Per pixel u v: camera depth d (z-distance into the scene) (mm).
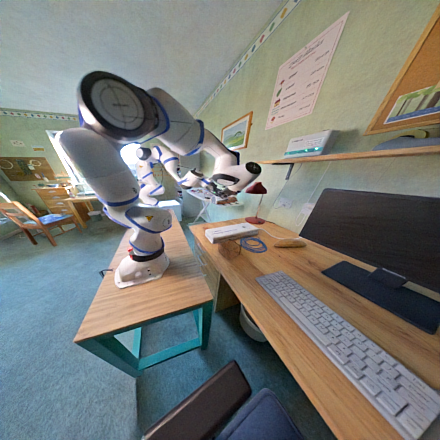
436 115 378
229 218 1611
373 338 299
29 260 1411
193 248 1569
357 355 263
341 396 224
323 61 576
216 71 1151
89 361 648
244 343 704
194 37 853
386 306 357
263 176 1006
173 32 819
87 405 526
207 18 747
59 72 1126
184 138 300
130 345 705
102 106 169
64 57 981
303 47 631
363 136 515
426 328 307
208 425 224
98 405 525
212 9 706
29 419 498
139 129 209
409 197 331
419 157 417
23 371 620
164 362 640
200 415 233
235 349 681
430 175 407
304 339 300
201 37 853
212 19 753
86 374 607
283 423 306
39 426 484
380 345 287
